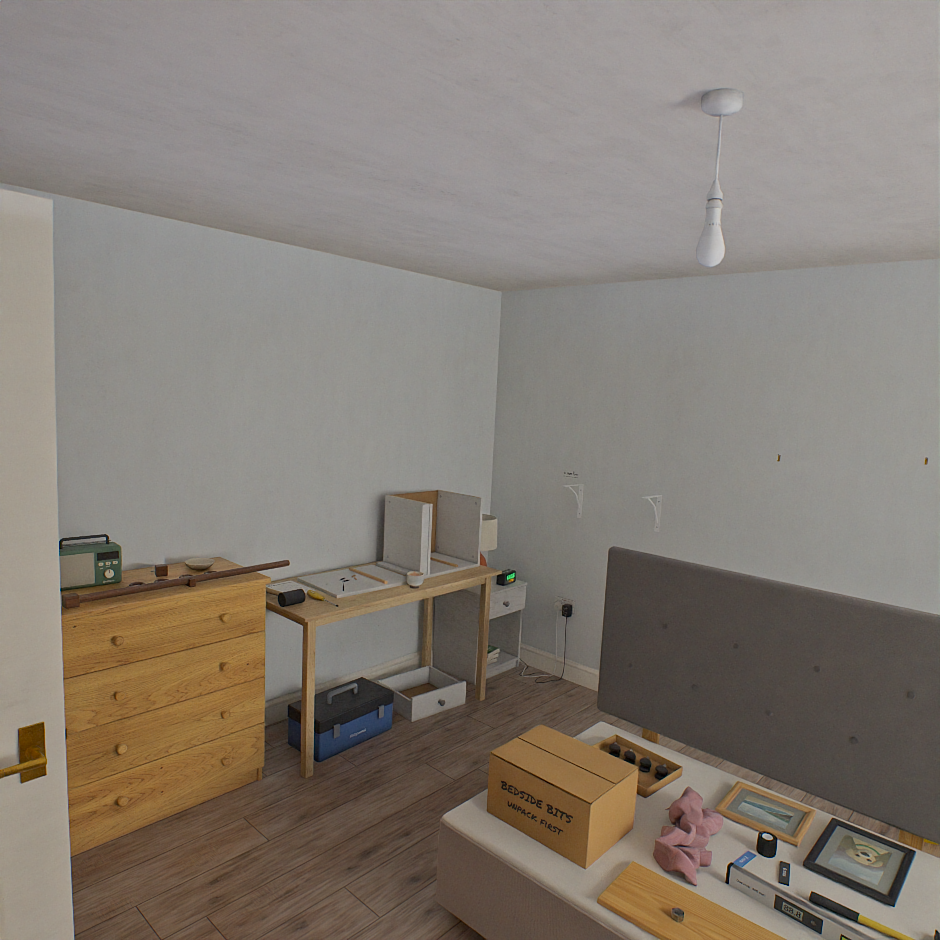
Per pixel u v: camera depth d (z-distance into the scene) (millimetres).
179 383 2860
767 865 1964
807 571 3151
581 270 3448
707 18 1128
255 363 3108
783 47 1204
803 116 1487
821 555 3106
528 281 3864
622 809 2039
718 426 3402
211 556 3058
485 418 4326
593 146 1742
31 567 1195
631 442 3738
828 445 3061
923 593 2839
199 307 2885
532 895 1895
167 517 2889
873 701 2090
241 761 2788
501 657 4230
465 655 4001
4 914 1218
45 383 1179
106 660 2342
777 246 2705
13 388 1143
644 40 1210
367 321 3550
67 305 2512
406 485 3890
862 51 1199
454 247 3055
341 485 3550
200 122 1702
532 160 1871
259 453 3177
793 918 1745
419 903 2234
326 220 2668
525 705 3732
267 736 3256
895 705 2049
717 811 2200
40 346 1166
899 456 2873
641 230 2576
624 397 3752
